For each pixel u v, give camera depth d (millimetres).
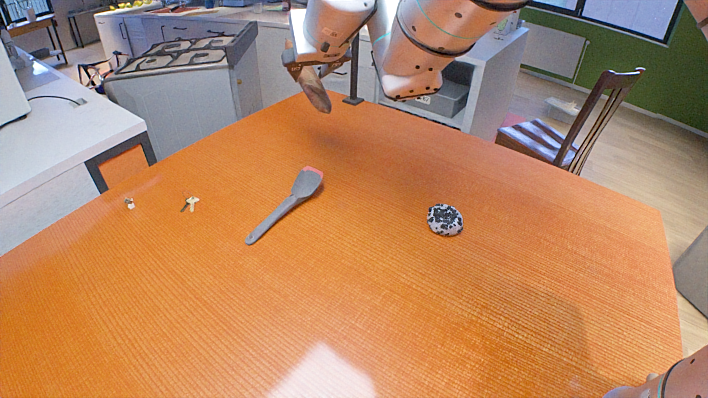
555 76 4144
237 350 455
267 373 431
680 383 254
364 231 665
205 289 538
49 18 4292
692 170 2485
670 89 3290
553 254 619
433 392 415
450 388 418
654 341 447
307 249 623
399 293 550
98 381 386
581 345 457
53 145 726
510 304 529
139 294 516
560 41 3780
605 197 779
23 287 492
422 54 379
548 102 3087
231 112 1319
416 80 448
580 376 416
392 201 741
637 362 421
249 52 1503
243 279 560
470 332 489
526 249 631
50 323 445
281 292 544
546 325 492
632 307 507
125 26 3260
